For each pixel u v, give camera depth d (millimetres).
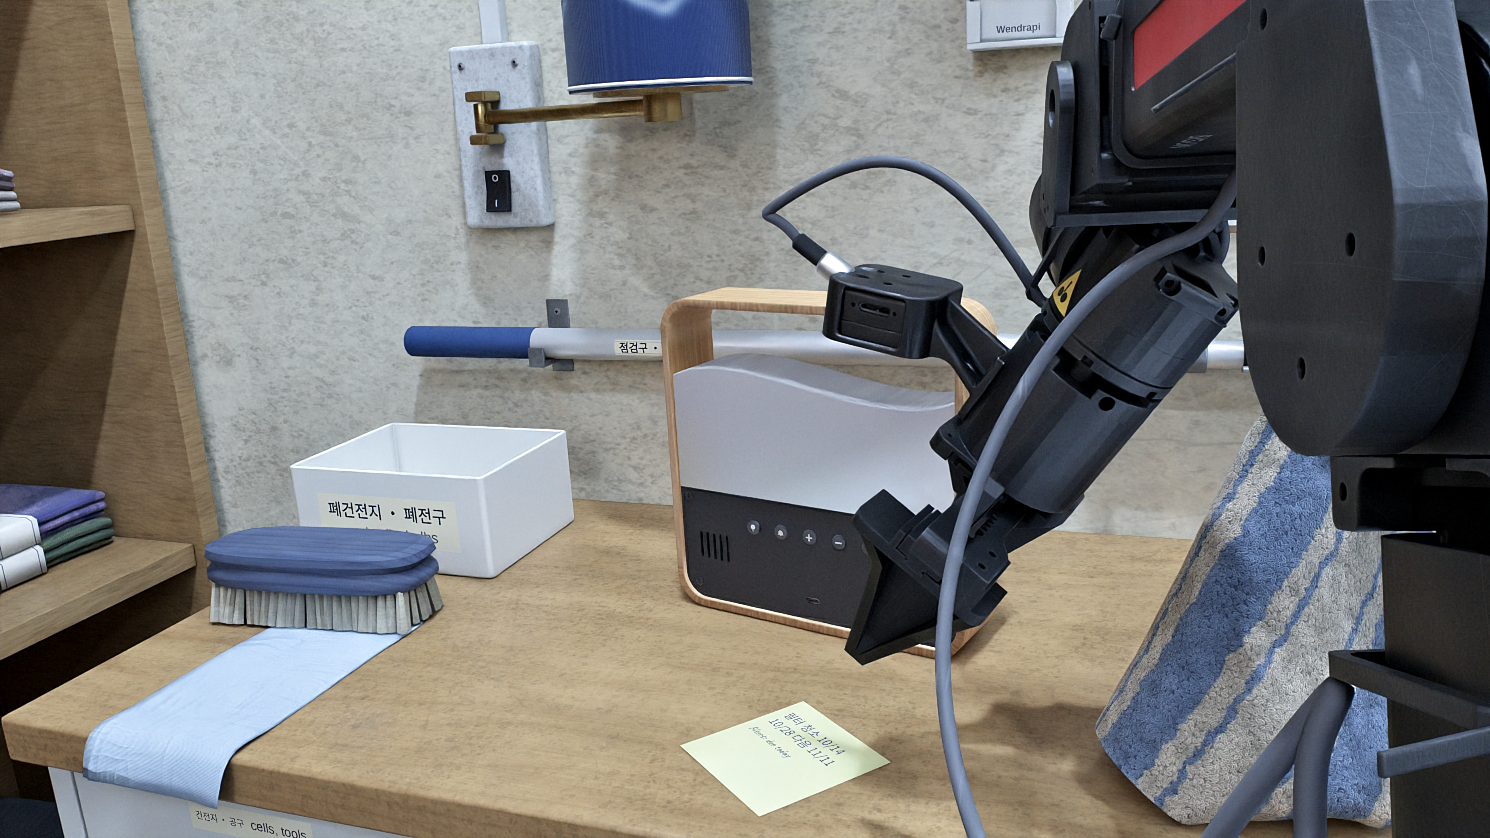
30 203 1056
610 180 894
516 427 980
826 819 512
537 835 532
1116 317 405
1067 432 426
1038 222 477
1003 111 784
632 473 954
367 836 598
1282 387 165
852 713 602
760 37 827
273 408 1064
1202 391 787
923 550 401
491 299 956
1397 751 124
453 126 928
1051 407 425
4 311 1102
